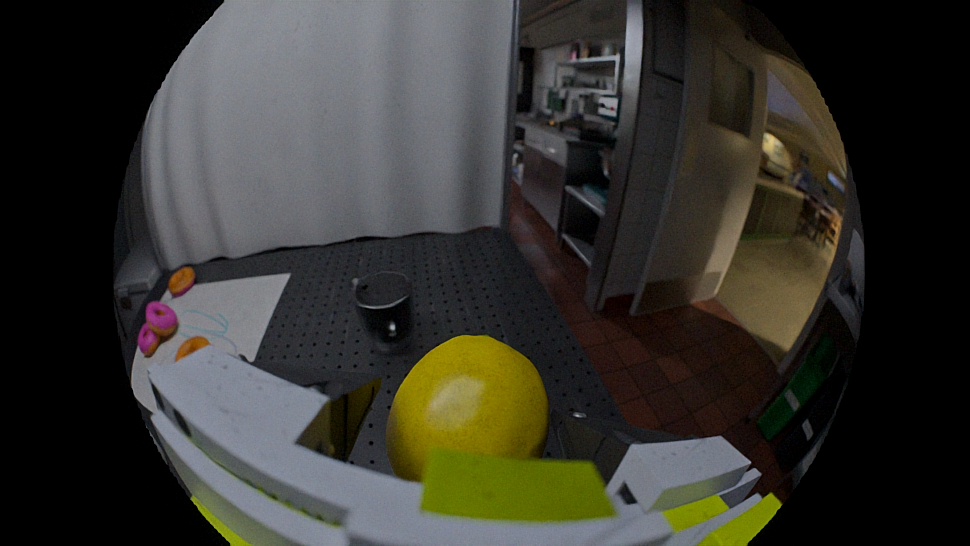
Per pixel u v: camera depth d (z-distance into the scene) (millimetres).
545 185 2628
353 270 609
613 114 1646
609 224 1603
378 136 607
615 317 1814
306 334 442
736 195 1490
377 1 432
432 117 619
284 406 52
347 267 621
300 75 476
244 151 524
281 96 488
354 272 603
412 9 472
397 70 541
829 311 833
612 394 1326
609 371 1450
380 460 286
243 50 381
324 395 66
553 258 2401
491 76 598
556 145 2302
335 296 532
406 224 741
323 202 651
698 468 55
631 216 1539
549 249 2524
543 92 3890
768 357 1406
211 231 596
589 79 2706
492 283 590
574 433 103
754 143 1301
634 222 1565
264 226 642
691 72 1017
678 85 1160
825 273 2504
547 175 2558
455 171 685
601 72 2470
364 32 474
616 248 1635
